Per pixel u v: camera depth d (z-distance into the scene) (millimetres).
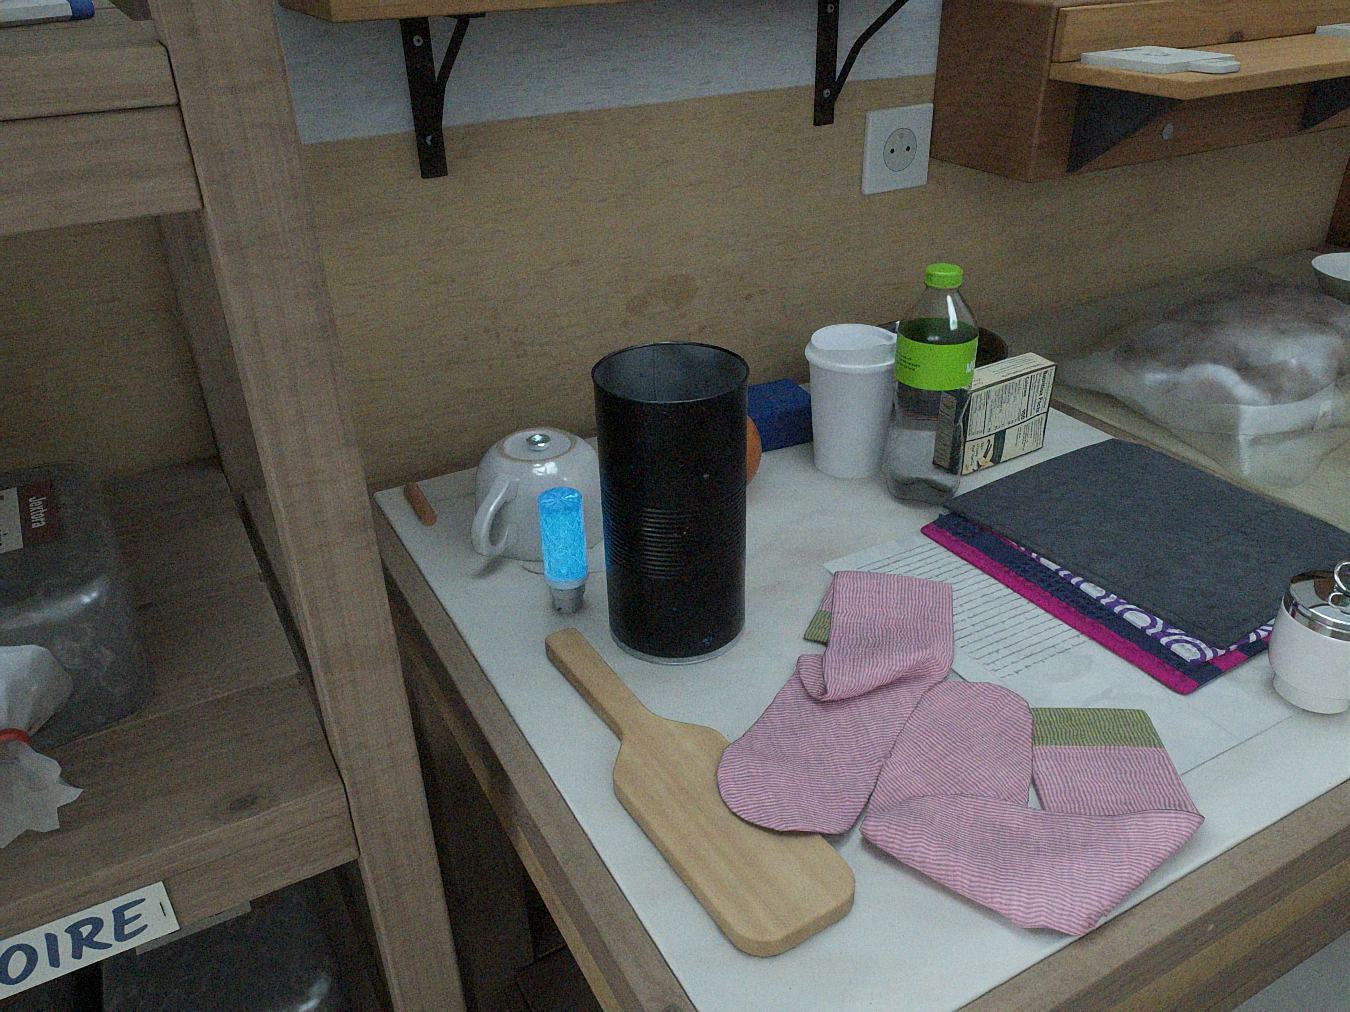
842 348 906
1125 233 1346
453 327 960
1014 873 553
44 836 532
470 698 713
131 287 818
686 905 559
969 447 948
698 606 713
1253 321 1031
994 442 960
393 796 577
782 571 835
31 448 832
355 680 533
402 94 854
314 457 473
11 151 376
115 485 858
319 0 668
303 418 463
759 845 573
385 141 863
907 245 1179
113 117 386
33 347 803
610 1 733
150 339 841
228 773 568
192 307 806
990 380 934
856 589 788
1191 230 1406
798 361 1174
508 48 879
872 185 1109
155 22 398
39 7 466
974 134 1071
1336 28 1081
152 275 822
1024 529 854
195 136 397
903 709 679
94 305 811
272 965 773
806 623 774
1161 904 555
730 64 982
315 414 465
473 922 1169
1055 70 970
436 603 811
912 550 854
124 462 871
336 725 539
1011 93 1015
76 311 807
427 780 1115
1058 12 952
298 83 814
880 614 767
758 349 1140
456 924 1211
